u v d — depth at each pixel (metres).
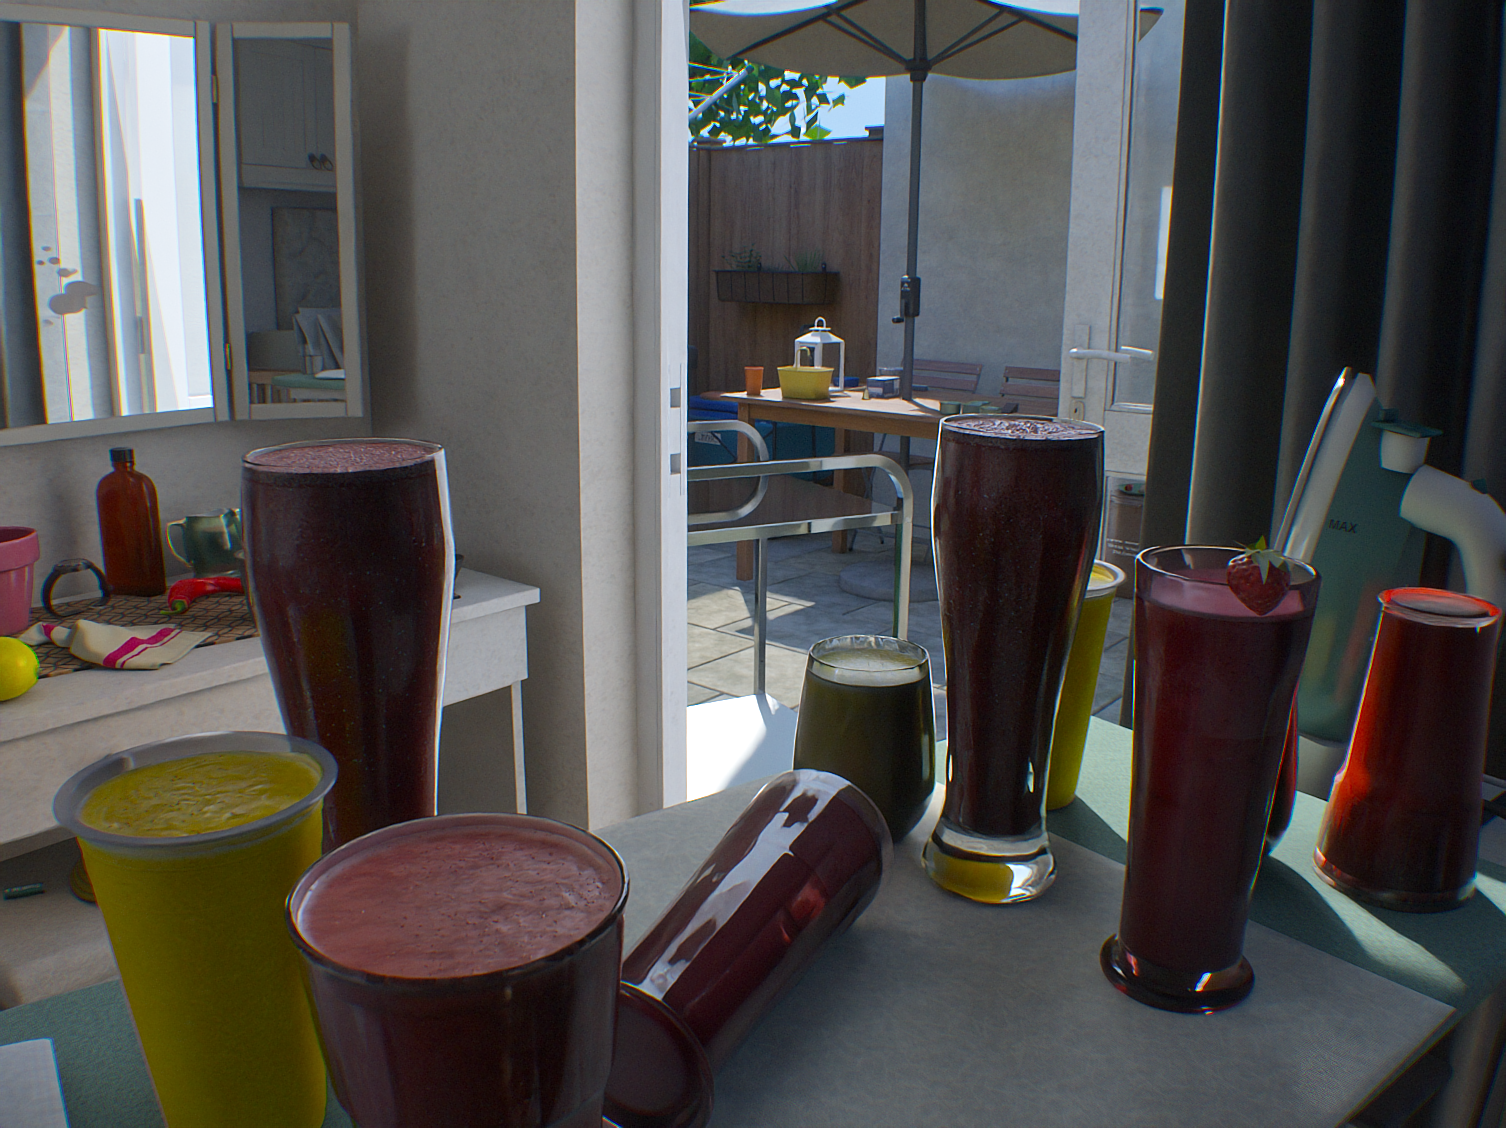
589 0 1.601
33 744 1.245
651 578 1.845
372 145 1.930
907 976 0.543
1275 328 1.047
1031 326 5.089
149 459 1.766
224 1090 0.391
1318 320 0.927
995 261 5.139
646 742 1.920
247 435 1.887
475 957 0.283
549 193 1.680
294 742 0.433
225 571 1.762
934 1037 0.498
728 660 3.843
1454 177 0.921
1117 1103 0.454
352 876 0.318
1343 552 0.771
